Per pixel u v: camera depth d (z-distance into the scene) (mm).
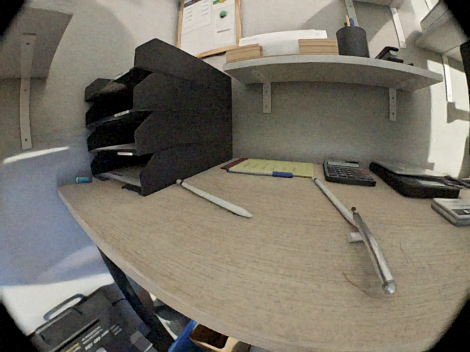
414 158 312
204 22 472
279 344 54
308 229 148
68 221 276
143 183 227
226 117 457
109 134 363
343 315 58
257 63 319
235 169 360
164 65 230
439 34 117
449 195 134
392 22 231
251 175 340
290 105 448
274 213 185
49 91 203
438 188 148
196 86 317
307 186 268
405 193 184
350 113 380
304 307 70
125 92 296
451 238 70
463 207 86
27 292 121
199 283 92
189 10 480
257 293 84
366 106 354
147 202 212
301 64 293
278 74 375
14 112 135
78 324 181
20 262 133
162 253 118
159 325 507
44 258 196
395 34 242
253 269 105
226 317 68
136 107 200
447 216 98
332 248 117
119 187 267
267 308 73
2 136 116
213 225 164
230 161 487
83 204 187
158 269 101
